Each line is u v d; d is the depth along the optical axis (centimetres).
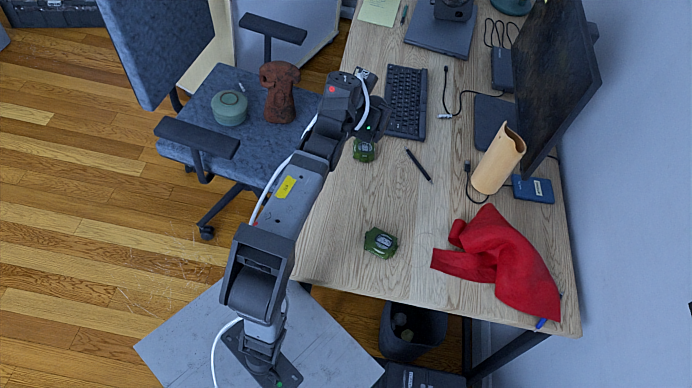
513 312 102.7
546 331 102.9
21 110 210.6
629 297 94.6
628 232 99.3
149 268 175.4
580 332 102.0
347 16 281.4
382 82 141.2
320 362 97.7
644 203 96.1
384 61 147.1
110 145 205.7
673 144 91.3
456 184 121.8
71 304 164.1
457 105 139.5
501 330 154.1
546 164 130.1
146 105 138.2
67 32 244.0
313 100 170.7
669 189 89.7
